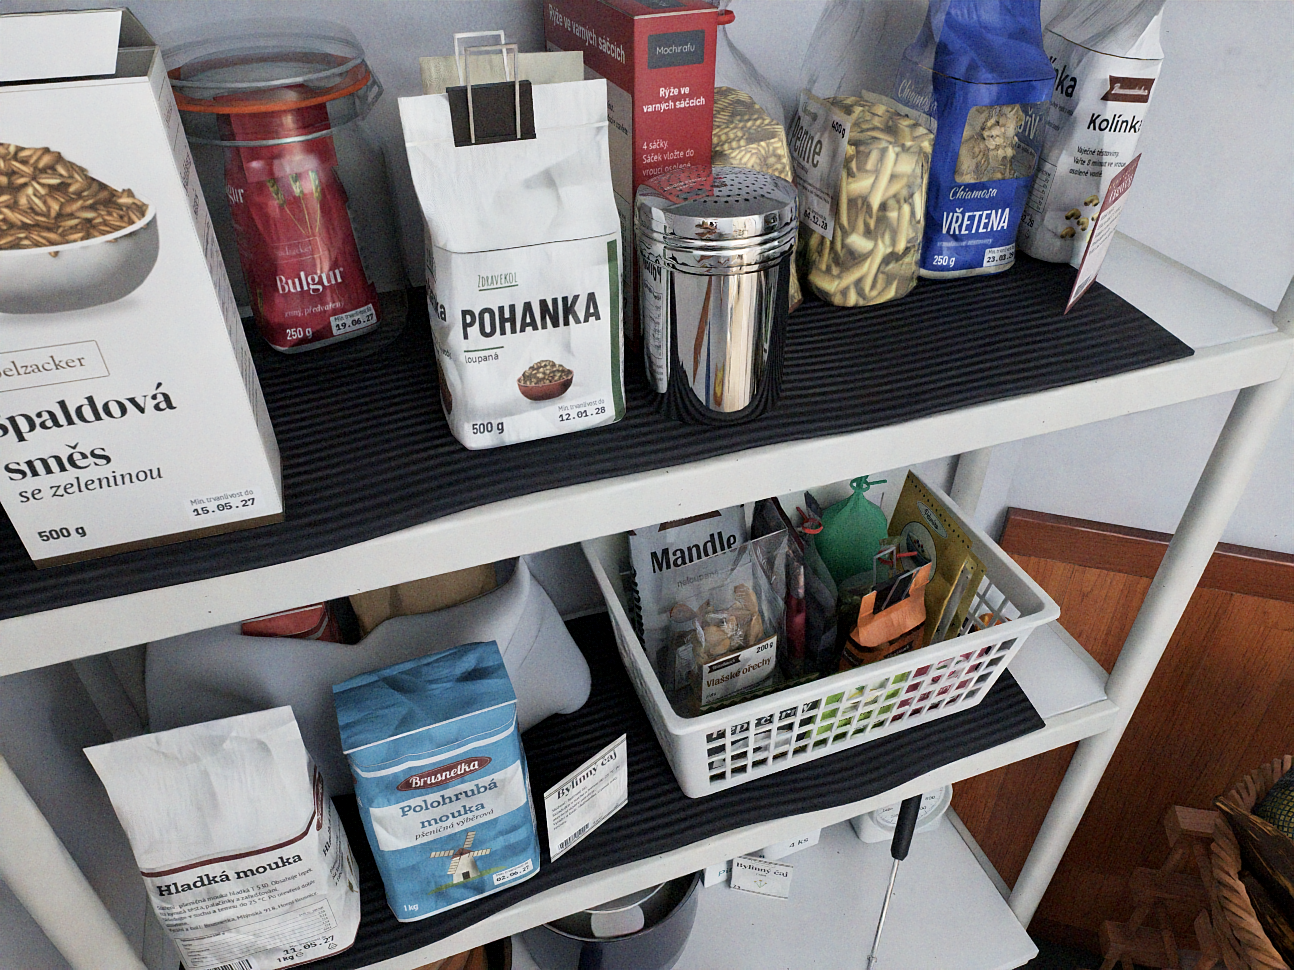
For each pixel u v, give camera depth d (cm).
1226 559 85.5
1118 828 104.7
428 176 36.4
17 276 29.5
